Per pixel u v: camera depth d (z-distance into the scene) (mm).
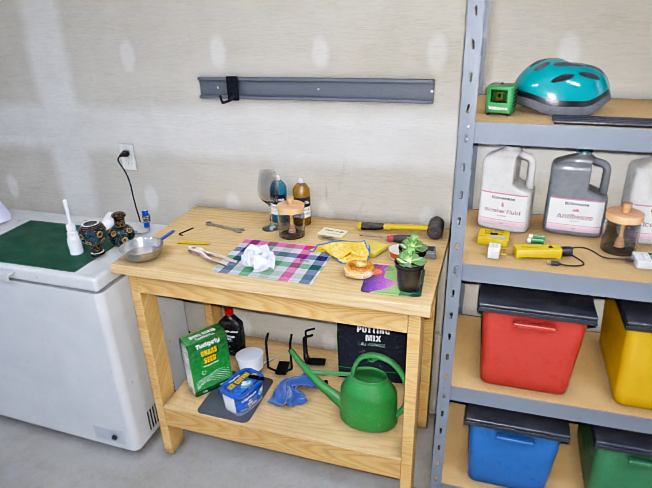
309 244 1887
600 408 1568
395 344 2077
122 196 2394
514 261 1502
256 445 1999
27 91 2319
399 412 1909
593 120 1280
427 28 1719
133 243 1870
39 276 1881
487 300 1558
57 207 2547
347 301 1556
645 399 1539
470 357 1818
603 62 1603
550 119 1342
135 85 2139
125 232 2007
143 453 2191
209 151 2159
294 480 2047
